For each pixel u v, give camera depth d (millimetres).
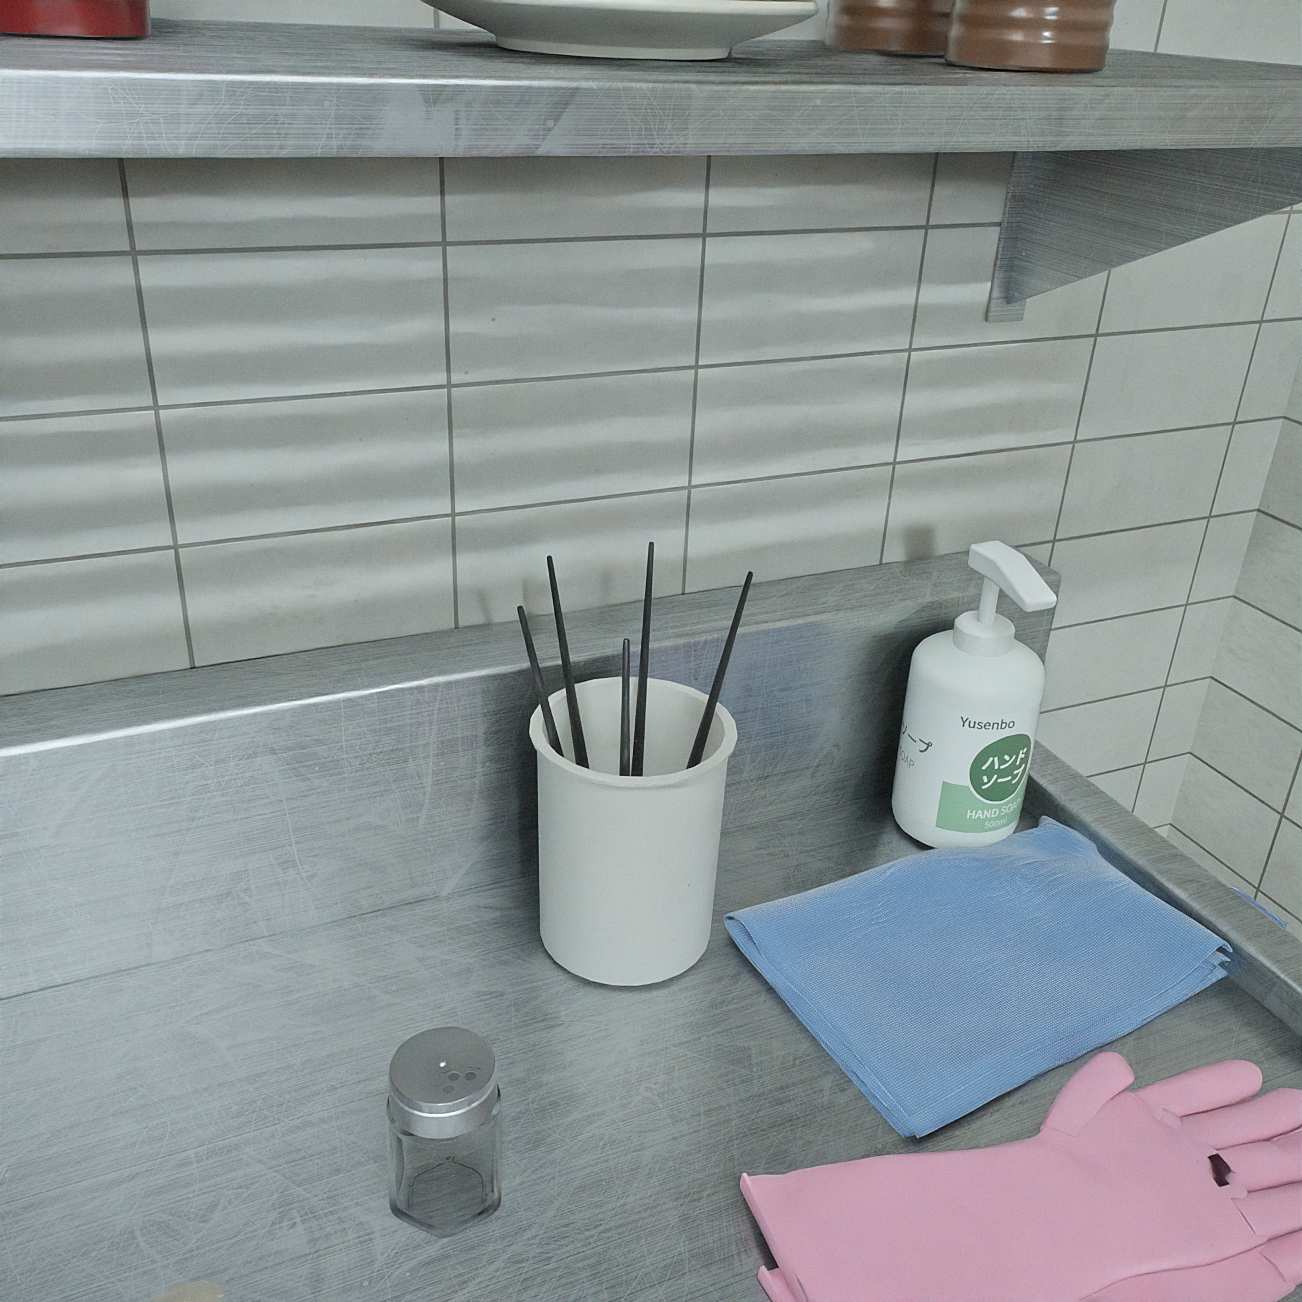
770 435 806
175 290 629
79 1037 670
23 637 673
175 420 656
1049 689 1018
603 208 698
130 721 661
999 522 918
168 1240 568
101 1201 584
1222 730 1091
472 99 377
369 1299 547
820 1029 690
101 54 384
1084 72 553
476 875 788
